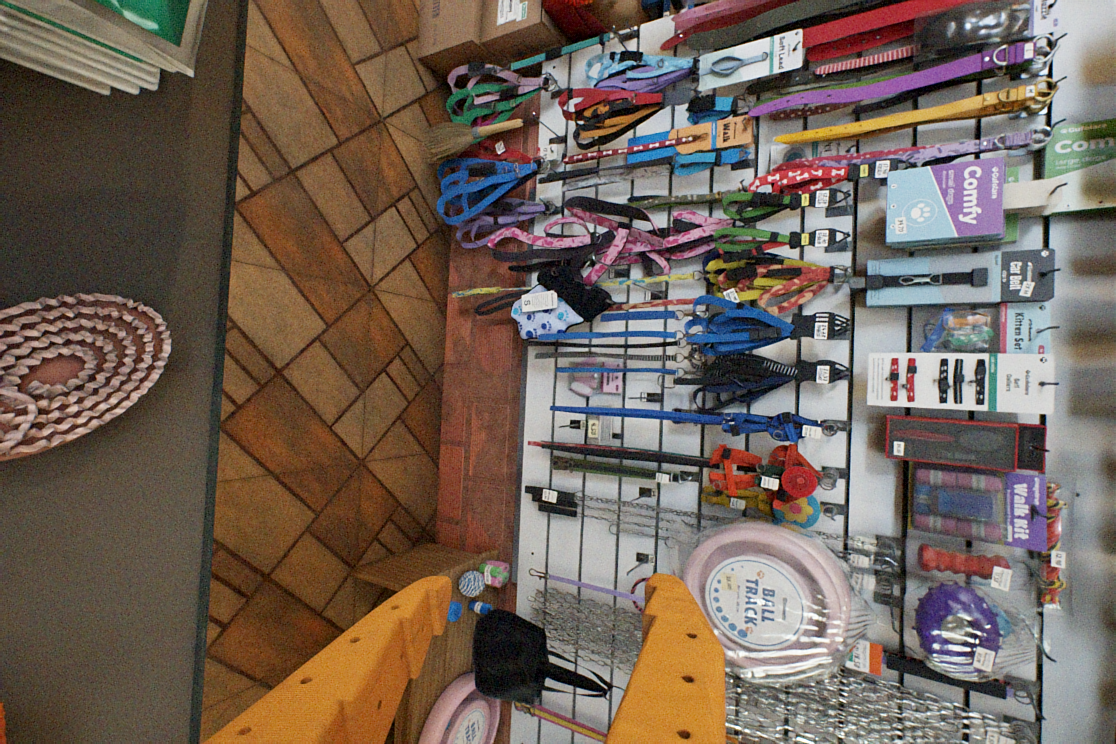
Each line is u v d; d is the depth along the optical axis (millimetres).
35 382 180
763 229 1215
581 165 1459
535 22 1415
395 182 1531
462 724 1353
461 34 1504
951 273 972
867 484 1089
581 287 1349
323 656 86
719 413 1205
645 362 1340
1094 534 920
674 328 1307
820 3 1105
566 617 1400
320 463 1342
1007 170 952
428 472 1677
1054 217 967
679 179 1320
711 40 1255
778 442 1177
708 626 90
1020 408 915
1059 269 874
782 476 1008
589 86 1460
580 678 1193
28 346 178
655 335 1209
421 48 1581
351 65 1390
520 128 1619
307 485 1311
